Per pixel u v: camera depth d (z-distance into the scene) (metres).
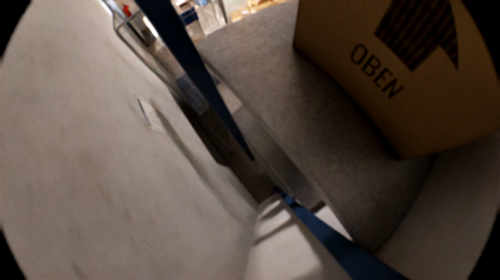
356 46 0.130
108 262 0.118
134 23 2.493
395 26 0.071
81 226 0.116
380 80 0.133
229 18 2.559
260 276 0.339
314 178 0.186
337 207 0.174
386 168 0.175
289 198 0.787
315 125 0.200
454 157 0.114
